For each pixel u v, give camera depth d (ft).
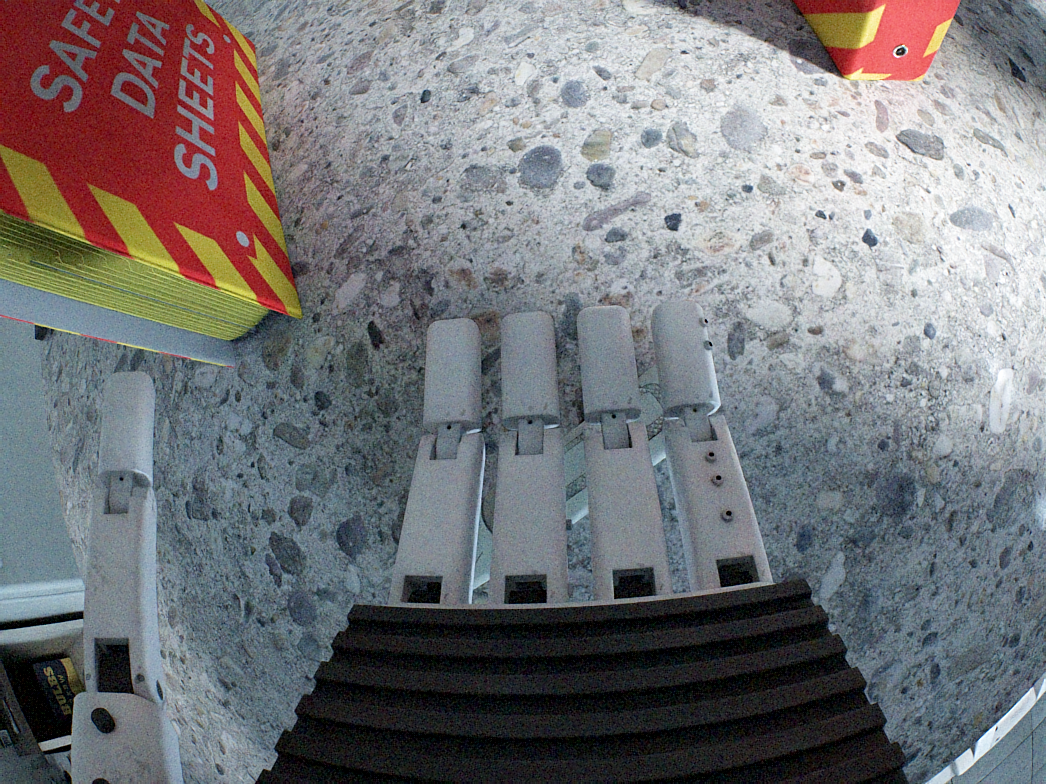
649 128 0.620
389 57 0.771
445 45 0.738
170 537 0.793
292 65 0.854
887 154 0.519
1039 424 0.414
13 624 1.479
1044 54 0.383
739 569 0.298
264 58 0.895
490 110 0.692
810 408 0.528
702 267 0.583
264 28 0.927
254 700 0.702
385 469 0.669
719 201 0.584
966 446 0.456
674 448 0.363
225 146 0.673
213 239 0.575
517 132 0.674
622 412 0.392
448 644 0.210
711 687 0.170
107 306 0.490
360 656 0.208
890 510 0.483
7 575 1.269
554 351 0.419
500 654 0.202
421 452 0.387
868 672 0.458
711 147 0.593
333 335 0.718
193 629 0.758
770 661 0.171
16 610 1.402
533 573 0.298
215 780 0.725
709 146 0.594
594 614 0.223
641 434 0.373
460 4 0.746
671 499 0.564
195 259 0.526
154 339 0.604
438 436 0.404
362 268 0.718
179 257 0.497
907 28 0.392
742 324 0.562
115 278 0.458
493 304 0.652
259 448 0.738
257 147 0.780
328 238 0.745
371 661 0.205
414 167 0.715
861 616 0.475
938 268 0.488
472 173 0.685
